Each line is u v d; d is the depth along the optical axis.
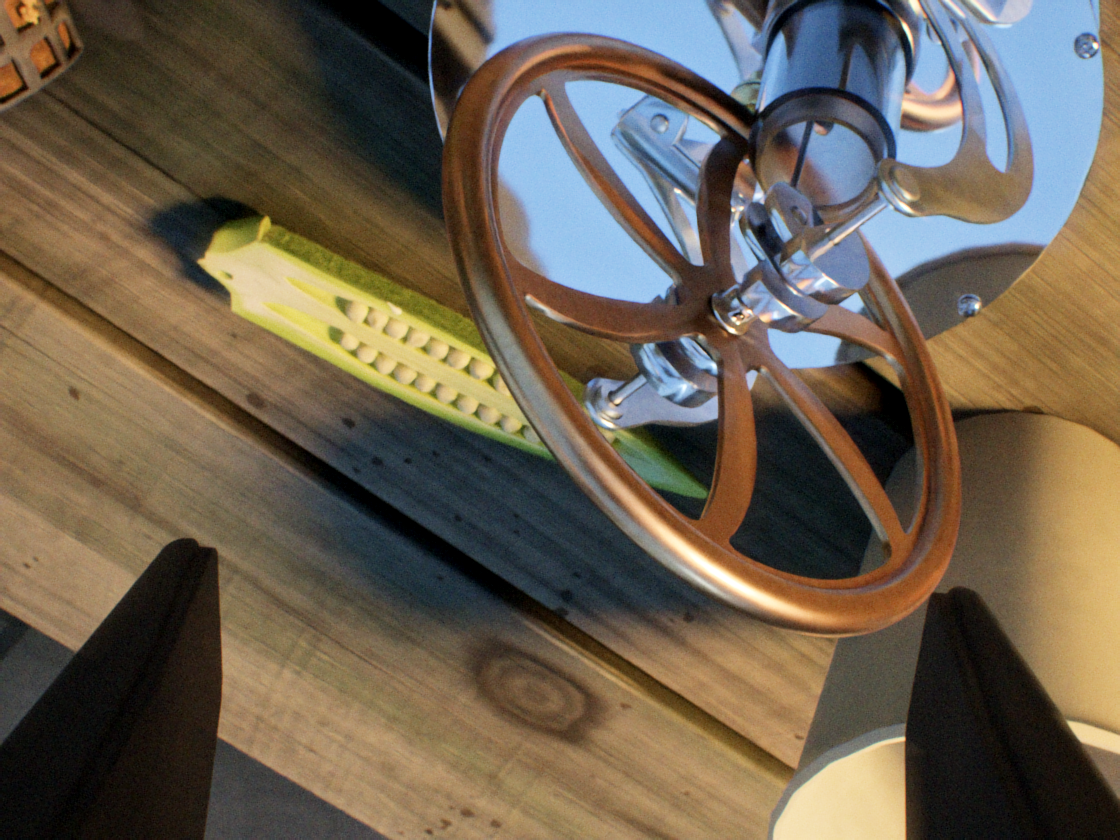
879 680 0.290
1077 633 0.286
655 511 0.196
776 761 0.440
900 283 0.296
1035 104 0.268
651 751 0.439
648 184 0.284
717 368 0.225
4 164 0.353
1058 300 0.322
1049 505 0.315
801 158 0.235
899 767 0.345
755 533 0.379
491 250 0.199
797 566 0.383
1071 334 0.327
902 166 0.214
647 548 0.197
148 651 0.094
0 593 0.452
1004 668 0.097
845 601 0.212
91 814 0.082
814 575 0.384
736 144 0.256
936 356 0.337
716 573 0.199
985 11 0.259
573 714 0.436
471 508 0.392
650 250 0.227
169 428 0.397
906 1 0.258
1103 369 0.331
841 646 0.316
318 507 0.404
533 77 0.227
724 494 0.210
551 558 0.398
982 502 0.318
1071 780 0.088
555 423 0.194
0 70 0.283
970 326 0.331
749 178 0.261
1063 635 0.285
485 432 0.359
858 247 0.222
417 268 0.349
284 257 0.339
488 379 0.352
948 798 0.098
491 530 0.396
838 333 0.249
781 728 0.421
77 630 0.456
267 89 0.327
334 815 1.818
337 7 0.314
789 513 0.373
